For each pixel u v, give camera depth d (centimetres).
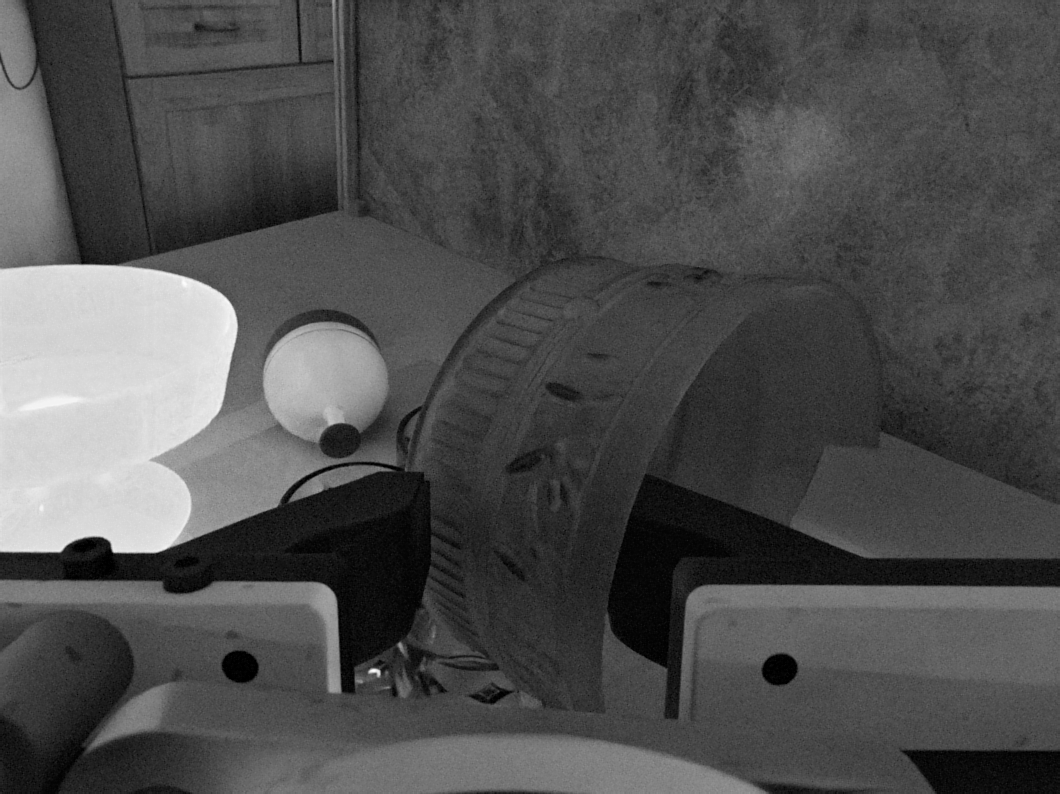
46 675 5.5
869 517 59.7
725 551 10.2
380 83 94.9
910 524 59.5
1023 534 59.8
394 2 88.9
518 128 84.2
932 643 6.4
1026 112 55.6
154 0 170.5
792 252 70.0
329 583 6.7
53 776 5.3
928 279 63.7
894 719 6.5
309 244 94.6
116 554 7.1
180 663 6.3
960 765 6.4
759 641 6.4
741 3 65.2
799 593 6.5
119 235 202.6
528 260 90.0
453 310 83.1
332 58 211.0
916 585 6.7
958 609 6.3
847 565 7.1
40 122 202.5
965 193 59.8
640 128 75.1
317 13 203.1
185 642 6.3
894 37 59.1
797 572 7.0
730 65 67.6
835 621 6.3
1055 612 6.3
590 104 77.6
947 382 65.6
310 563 7.0
